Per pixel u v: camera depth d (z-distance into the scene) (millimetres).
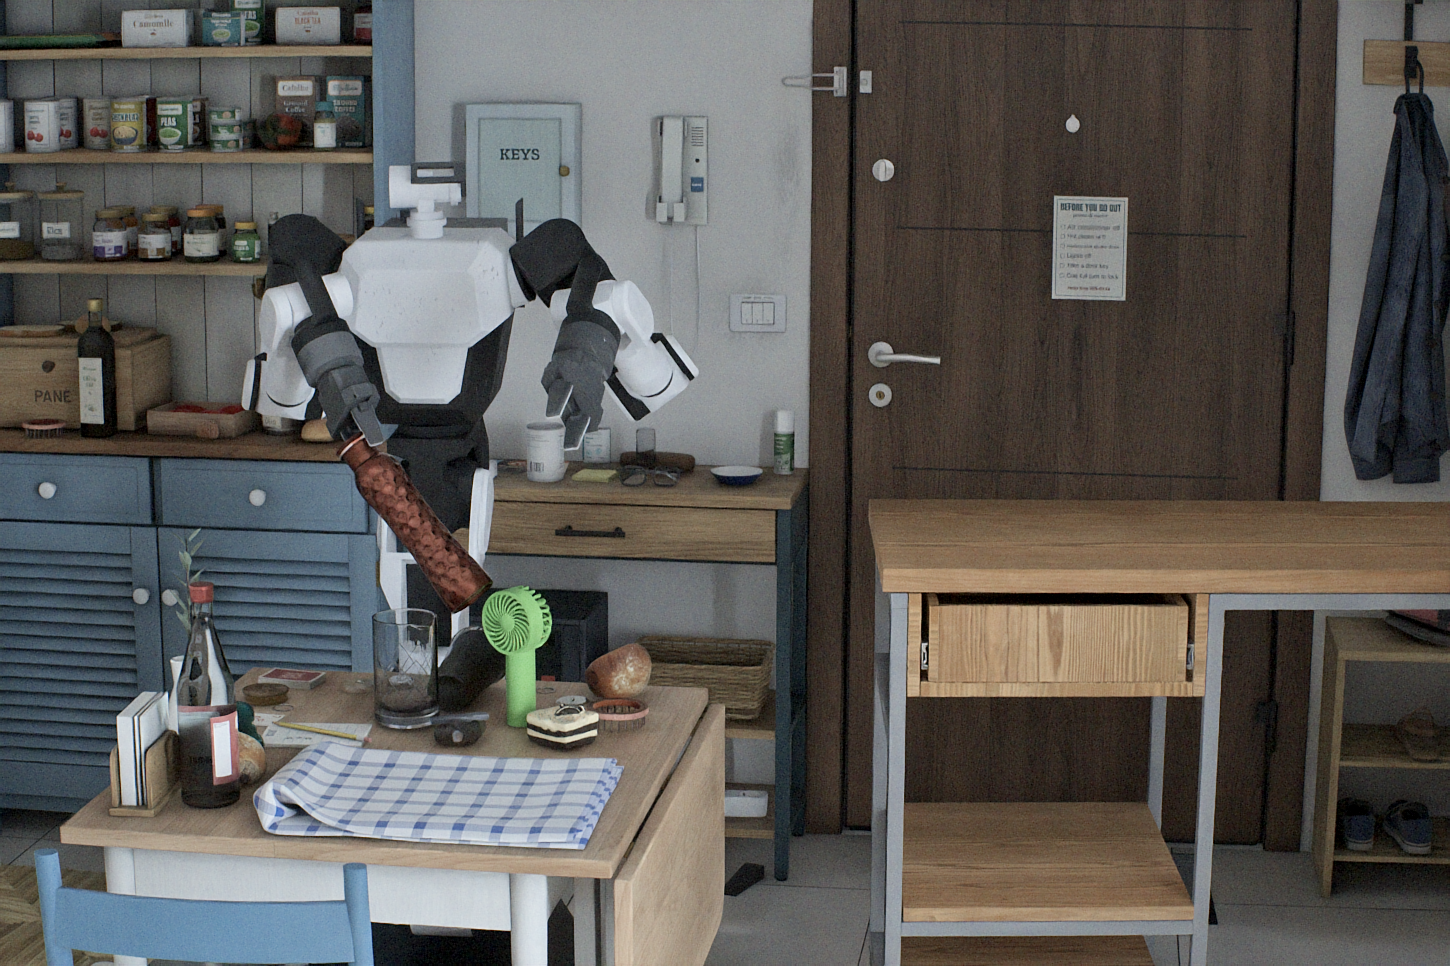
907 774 5518
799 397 5393
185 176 5446
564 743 3576
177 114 5211
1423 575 3671
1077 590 3673
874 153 5277
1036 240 5268
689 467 5324
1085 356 5301
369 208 5326
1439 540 3864
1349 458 5270
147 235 5281
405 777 3417
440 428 4142
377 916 3232
